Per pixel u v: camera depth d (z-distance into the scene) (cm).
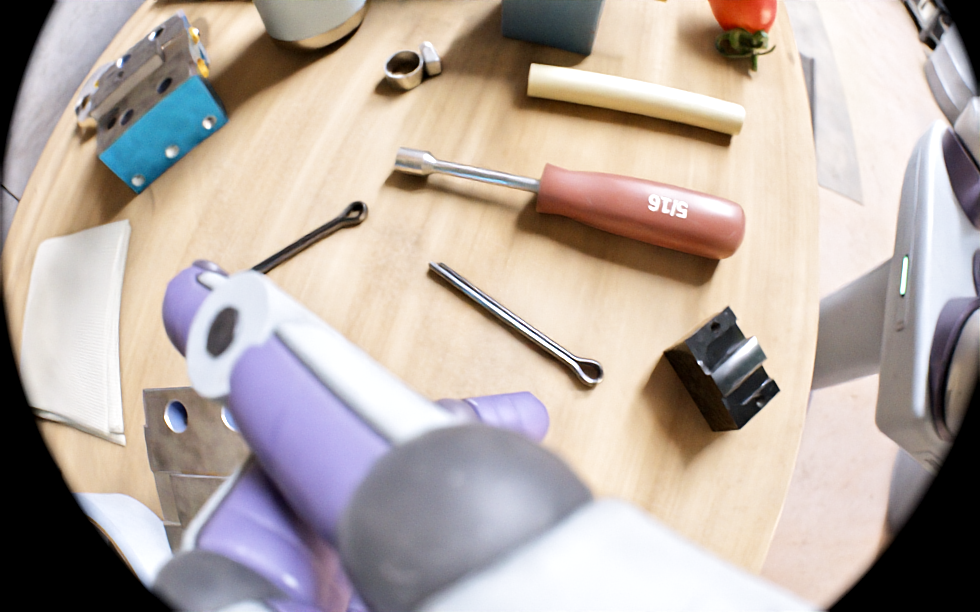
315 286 21.9
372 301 21.7
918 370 27.3
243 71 28.1
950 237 32.3
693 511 17.4
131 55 22.9
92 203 23.9
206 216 23.5
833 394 101.0
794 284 22.0
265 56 28.6
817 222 23.5
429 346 20.9
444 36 28.7
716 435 18.9
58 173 25.3
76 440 16.9
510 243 22.9
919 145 42.3
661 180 24.4
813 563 78.9
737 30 26.4
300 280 22.0
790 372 20.0
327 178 24.4
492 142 25.3
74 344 19.1
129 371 19.4
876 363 47.1
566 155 25.0
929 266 31.0
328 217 23.4
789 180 24.7
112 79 20.6
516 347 20.9
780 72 28.5
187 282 6.3
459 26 29.1
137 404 18.7
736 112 24.2
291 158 24.9
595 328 21.2
